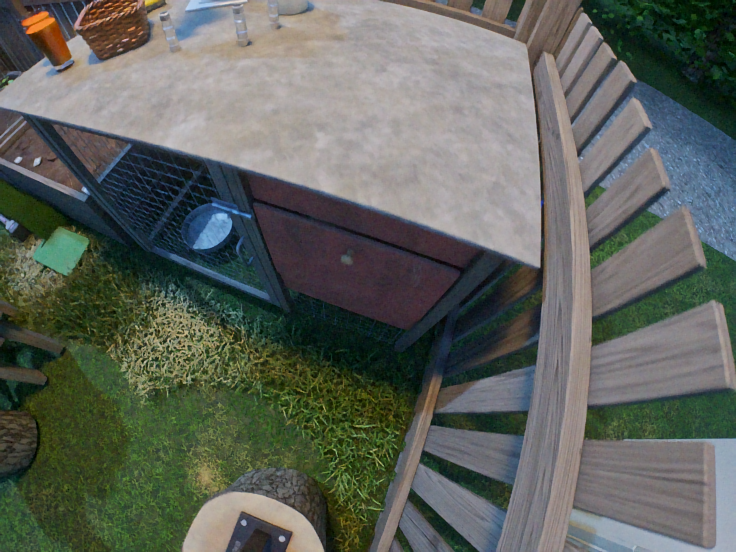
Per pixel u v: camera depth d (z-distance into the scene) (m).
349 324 1.387
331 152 0.474
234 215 0.719
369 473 1.066
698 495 0.141
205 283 1.412
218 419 1.140
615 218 0.374
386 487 1.076
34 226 1.249
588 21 0.561
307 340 1.299
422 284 0.703
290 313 1.386
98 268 1.382
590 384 0.324
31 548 0.733
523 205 0.461
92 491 0.906
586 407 0.309
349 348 1.337
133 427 1.067
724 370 0.162
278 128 0.493
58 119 0.491
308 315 1.390
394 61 0.631
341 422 1.128
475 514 0.432
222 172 0.578
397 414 1.175
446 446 0.697
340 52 0.634
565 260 0.427
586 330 0.356
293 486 0.855
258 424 1.152
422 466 0.791
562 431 0.296
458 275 0.617
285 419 1.174
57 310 1.205
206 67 0.581
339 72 0.589
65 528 0.807
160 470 1.005
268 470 1.008
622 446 0.234
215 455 1.070
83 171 0.860
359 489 1.066
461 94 0.591
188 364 1.230
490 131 0.541
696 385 0.182
